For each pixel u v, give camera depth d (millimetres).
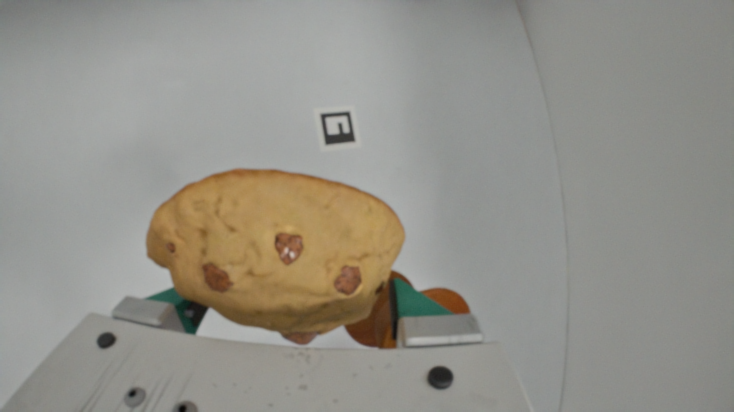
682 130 266
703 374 223
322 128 316
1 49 166
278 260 79
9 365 161
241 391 56
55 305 199
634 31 294
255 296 83
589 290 452
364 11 342
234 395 55
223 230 79
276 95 298
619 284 393
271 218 79
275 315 88
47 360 51
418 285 357
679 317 284
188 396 53
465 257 387
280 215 80
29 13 179
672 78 262
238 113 283
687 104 250
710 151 230
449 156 381
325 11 321
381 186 341
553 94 465
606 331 416
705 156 239
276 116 298
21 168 189
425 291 181
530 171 450
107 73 229
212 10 271
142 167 245
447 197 378
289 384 59
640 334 350
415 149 361
